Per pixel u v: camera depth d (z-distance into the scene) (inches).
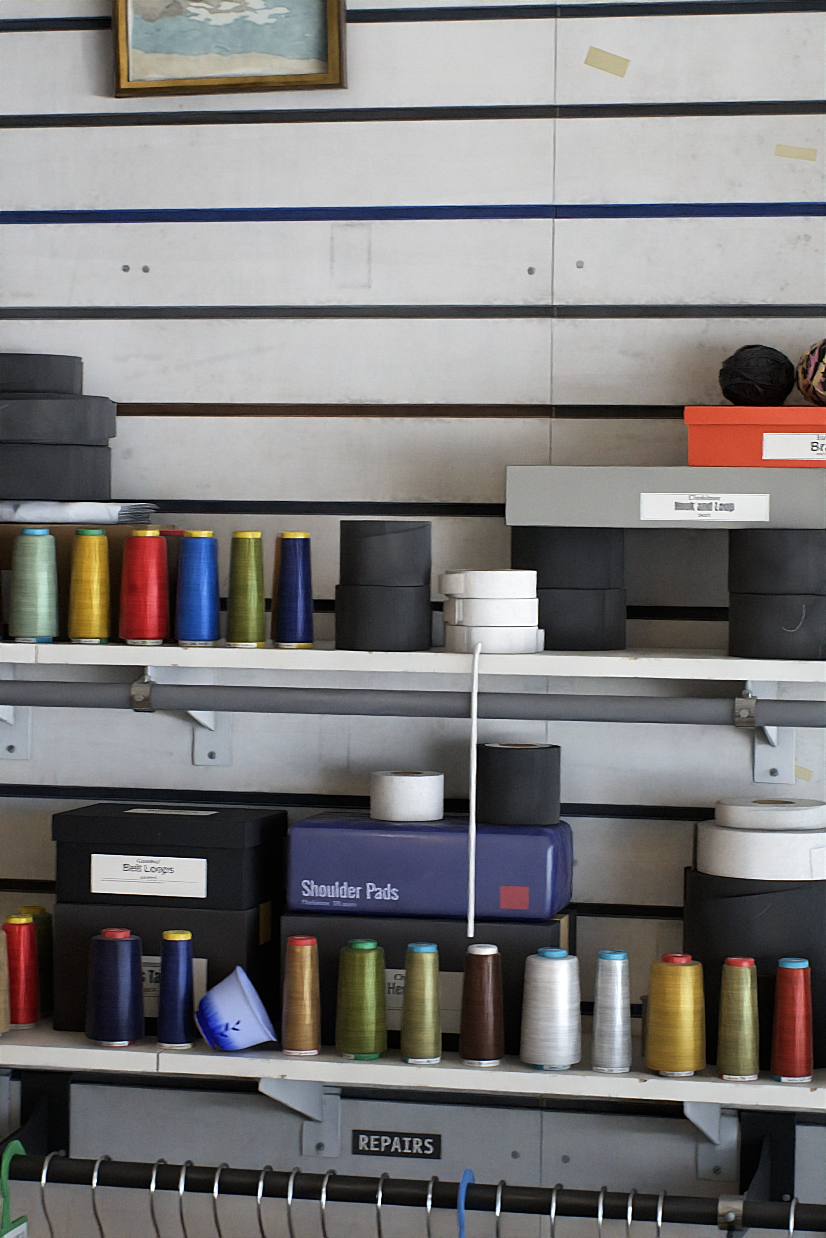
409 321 124.51
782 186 120.93
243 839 120.60
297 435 125.72
